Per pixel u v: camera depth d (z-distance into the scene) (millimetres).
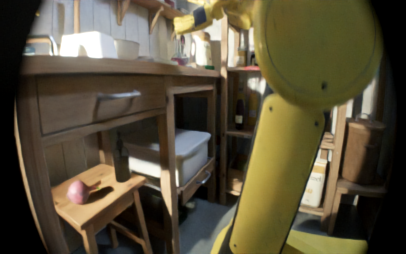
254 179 284
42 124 327
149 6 1248
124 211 1011
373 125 871
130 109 560
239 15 616
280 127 255
